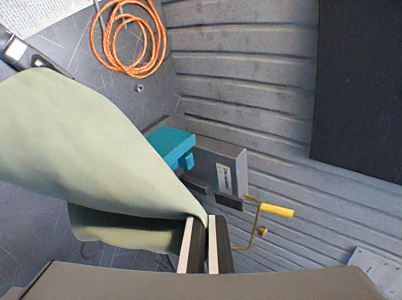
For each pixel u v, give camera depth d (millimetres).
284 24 389
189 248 91
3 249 372
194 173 693
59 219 453
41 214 419
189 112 691
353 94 367
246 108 556
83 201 146
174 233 139
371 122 370
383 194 434
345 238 565
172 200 122
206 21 486
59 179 139
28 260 414
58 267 60
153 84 560
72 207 203
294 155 540
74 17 369
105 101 180
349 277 54
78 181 136
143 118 565
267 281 56
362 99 361
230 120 609
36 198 405
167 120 601
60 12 348
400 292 532
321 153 475
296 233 683
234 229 897
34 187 157
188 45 555
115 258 607
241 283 56
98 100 175
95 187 133
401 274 500
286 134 524
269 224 743
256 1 394
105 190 132
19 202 380
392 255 494
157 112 595
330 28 333
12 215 374
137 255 675
